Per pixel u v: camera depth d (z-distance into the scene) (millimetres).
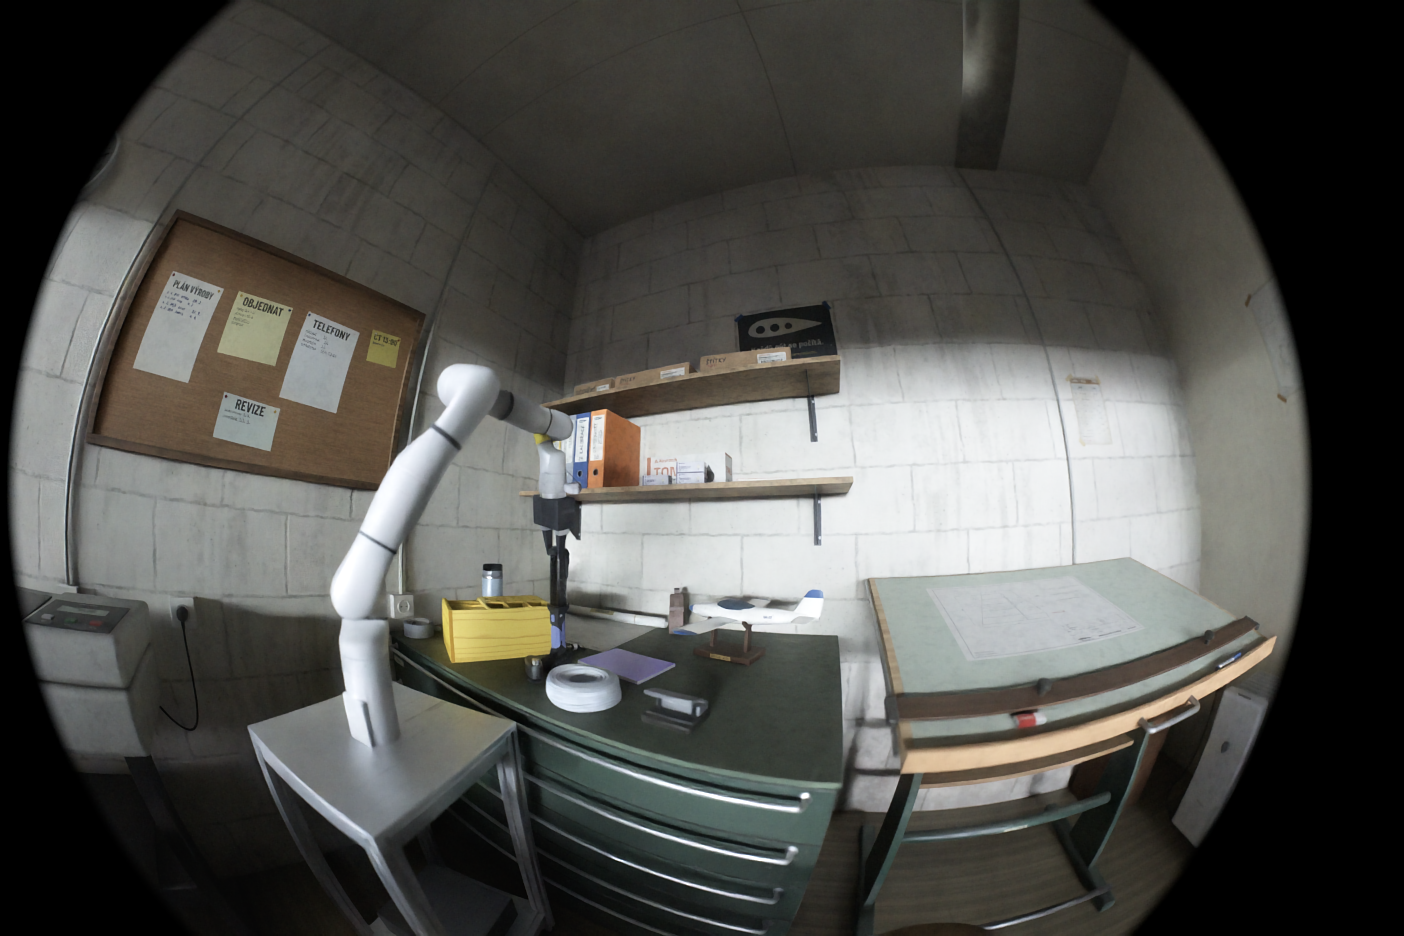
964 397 1057
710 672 914
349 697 403
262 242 472
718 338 1550
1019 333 933
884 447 1196
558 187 1581
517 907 487
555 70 832
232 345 483
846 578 1207
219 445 485
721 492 1287
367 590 439
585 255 2032
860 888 555
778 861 362
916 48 459
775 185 1497
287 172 450
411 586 1088
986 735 331
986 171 928
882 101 820
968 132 764
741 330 1503
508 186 1420
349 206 727
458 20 435
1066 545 793
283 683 585
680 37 696
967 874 429
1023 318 920
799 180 1437
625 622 1453
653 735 582
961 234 1045
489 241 1376
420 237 1043
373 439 972
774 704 694
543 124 1136
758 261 1501
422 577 1135
